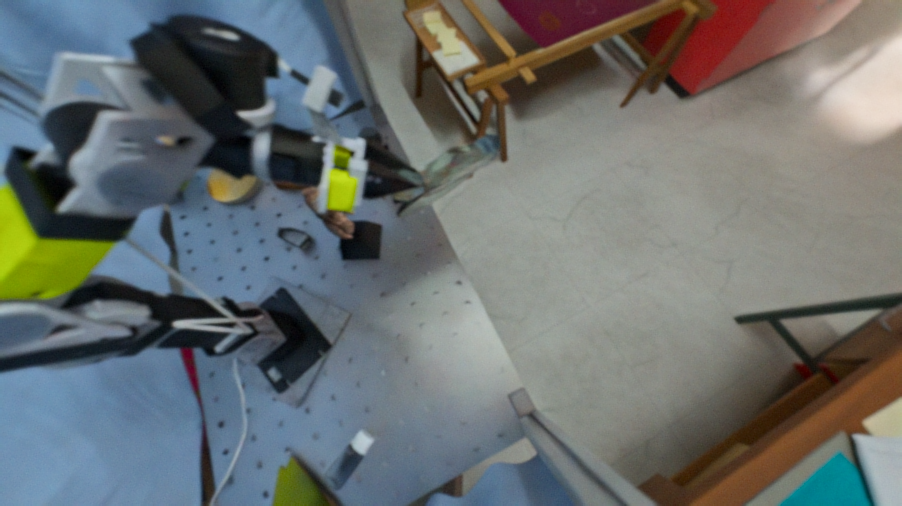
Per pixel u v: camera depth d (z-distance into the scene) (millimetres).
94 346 268
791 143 1764
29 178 195
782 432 604
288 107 723
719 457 1081
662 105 1873
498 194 1673
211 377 595
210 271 665
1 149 466
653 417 1293
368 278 655
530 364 1372
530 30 1260
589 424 1287
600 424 1287
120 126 180
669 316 1436
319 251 678
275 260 672
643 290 1480
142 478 449
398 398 574
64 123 192
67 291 229
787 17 1506
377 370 592
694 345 1390
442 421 560
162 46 188
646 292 1477
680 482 1060
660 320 1431
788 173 1695
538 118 1850
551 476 443
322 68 251
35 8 435
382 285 650
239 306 464
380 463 539
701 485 586
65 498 364
